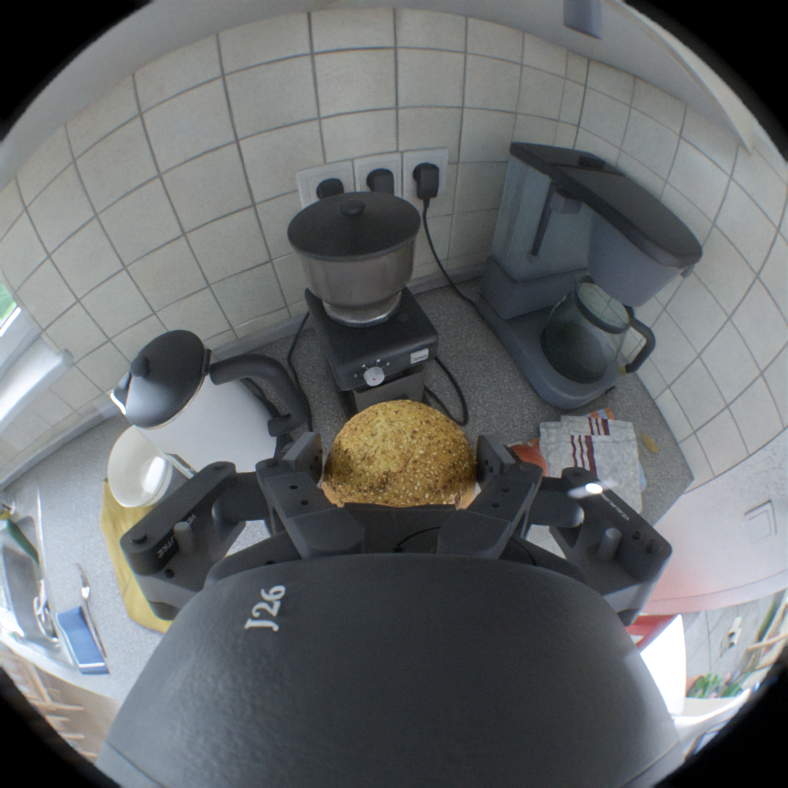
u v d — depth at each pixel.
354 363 0.338
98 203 0.227
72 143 0.122
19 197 0.104
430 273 0.612
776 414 0.201
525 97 0.310
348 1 0.109
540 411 0.499
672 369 0.434
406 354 0.354
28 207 0.133
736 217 0.172
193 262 0.389
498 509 0.074
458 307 0.603
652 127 0.221
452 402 0.510
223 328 0.518
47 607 0.354
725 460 0.334
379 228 0.266
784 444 0.181
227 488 0.100
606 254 0.296
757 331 0.217
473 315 0.594
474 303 0.600
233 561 0.061
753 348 0.235
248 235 0.399
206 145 0.256
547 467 0.438
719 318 0.293
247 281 0.464
